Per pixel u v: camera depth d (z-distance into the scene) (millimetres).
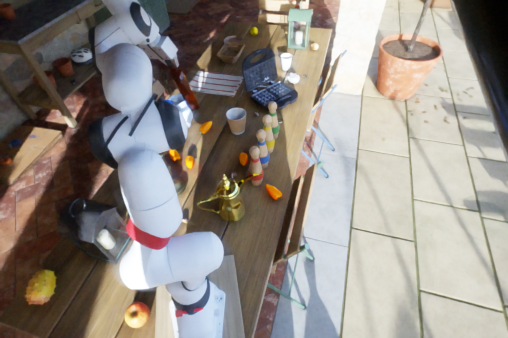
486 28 113
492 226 1960
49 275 1039
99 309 1015
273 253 1119
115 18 824
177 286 802
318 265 1848
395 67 2606
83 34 3432
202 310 887
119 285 1066
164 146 665
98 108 3045
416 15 4107
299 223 1135
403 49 2712
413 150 2441
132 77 621
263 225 1199
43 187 2381
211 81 1892
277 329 1623
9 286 1858
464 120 2649
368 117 2738
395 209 2085
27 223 2161
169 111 652
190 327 877
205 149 1499
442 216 2030
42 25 2353
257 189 1319
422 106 2805
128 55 657
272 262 1117
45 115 3016
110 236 1123
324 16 4224
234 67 2000
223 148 1498
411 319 1621
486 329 1576
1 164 2495
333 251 1903
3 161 2498
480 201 2091
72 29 3277
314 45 2068
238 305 986
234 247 1142
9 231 2124
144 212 620
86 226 966
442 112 2735
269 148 1414
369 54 2633
